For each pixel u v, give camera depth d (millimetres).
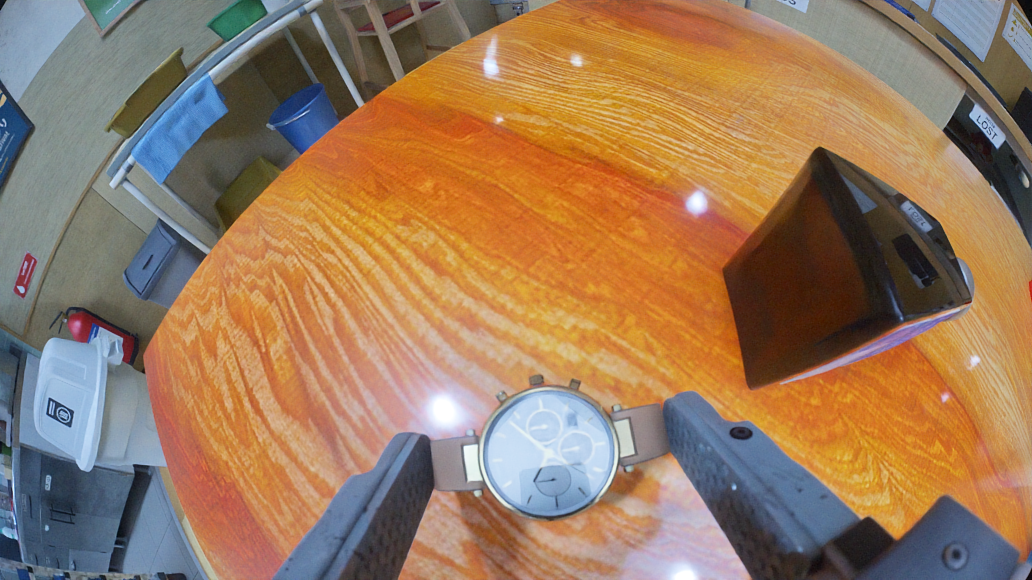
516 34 281
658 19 277
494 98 222
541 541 102
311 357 150
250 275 185
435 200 182
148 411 666
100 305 763
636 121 190
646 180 166
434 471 91
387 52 1067
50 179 340
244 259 194
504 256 158
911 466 70
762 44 243
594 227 158
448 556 103
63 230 477
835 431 95
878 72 269
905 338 73
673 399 91
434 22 1523
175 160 601
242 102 1021
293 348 154
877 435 86
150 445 634
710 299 133
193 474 127
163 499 796
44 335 450
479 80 239
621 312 137
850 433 92
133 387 627
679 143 177
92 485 480
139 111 446
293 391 144
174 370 164
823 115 180
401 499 74
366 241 177
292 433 134
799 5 303
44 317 445
